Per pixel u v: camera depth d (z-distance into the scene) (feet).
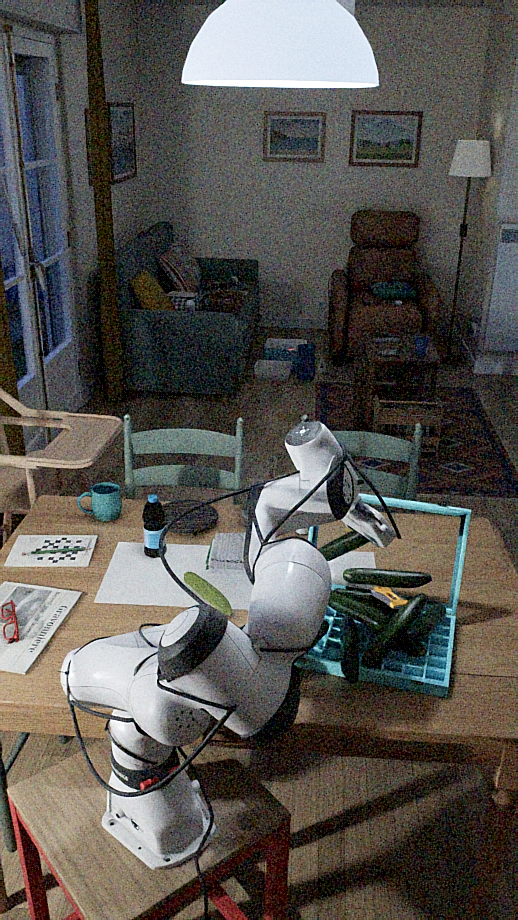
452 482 13.255
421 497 12.764
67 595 5.852
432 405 14.518
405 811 7.045
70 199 14.862
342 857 6.598
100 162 14.416
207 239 21.530
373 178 20.492
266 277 21.845
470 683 5.046
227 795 4.820
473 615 5.727
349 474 4.402
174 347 16.229
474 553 6.527
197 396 17.005
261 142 20.341
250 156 20.512
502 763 4.906
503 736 4.622
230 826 4.610
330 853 6.633
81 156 15.400
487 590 6.027
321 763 7.558
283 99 19.855
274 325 22.375
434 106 19.629
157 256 19.055
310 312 22.166
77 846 4.463
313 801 7.138
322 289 21.858
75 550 6.436
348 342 18.612
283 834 4.734
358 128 19.964
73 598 5.818
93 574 6.154
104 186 14.610
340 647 5.128
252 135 20.286
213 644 3.203
